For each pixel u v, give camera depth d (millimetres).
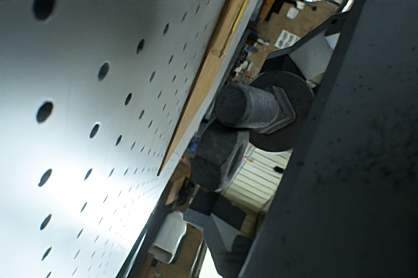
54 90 65
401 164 59
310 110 88
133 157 189
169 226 1997
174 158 624
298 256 62
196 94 371
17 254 87
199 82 335
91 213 151
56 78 64
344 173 66
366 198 59
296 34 7007
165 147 348
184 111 332
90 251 198
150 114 177
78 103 79
